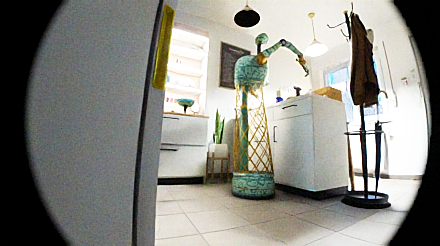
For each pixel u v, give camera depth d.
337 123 1.654
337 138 1.622
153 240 0.316
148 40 0.341
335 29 2.854
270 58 3.339
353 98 1.345
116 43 0.286
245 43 3.109
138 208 0.300
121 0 0.292
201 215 1.035
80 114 0.236
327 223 0.911
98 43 0.260
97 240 0.234
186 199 1.365
